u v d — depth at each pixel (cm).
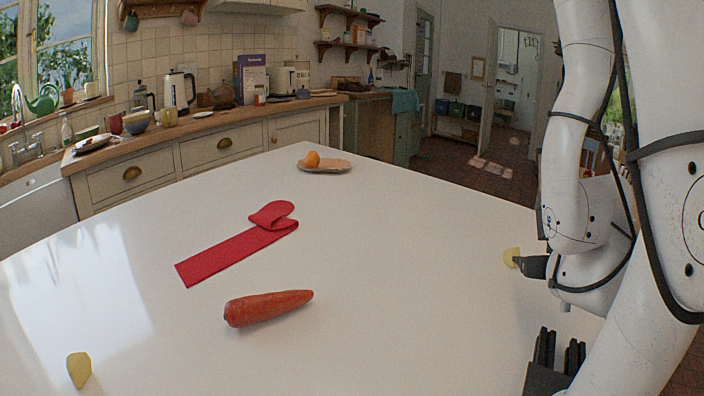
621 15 9.2
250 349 37.2
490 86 413.6
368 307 47.1
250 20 190.1
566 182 24.2
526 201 302.4
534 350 36.4
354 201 83.1
